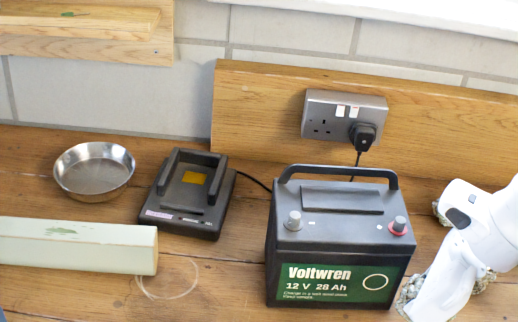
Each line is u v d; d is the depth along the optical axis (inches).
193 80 42.05
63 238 32.53
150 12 36.80
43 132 44.77
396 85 39.61
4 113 44.85
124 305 32.57
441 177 44.12
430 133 41.47
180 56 40.78
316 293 32.47
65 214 37.84
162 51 39.62
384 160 43.38
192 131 45.10
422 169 43.71
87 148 41.59
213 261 35.88
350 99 38.85
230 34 39.40
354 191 32.60
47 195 39.11
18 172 40.74
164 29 38.49
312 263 30.76
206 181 39.99
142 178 41.44
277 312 33.21
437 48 39.03
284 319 32.85
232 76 39.40
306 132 40.05
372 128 39.03
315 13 38.01
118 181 40.24
